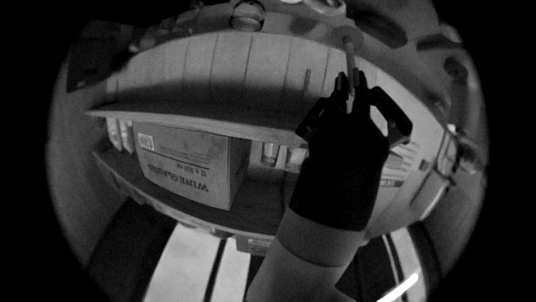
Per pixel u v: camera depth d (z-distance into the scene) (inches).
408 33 4.05
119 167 14.46
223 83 16.73
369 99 3.84
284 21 11.99
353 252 2.20
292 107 17.53
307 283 1.98
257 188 20.57
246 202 17.30
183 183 10.79
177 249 26.76
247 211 15.80
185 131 8.65
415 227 32.06
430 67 5.16
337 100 4.76
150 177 11.57
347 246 2.17
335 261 2.07
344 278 22.64
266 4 9.69
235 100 17.66
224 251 31.69
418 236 25.59
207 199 11.26
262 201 18.02
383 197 23.43
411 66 9.32
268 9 10.86
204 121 8.05
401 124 2.38
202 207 14.63
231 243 34.88
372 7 4.35
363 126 3.40
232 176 11.02
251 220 14.54
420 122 14.85
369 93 3.75
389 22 4.82
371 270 22.10
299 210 3.16
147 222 29.20
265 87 16.70
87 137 11.50
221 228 13.03
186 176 10.36
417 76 10.25
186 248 28.41
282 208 16.64
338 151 4.01
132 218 26.76
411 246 23.33
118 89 16.56
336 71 14.80
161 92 17.41
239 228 13.09
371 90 3.52
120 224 21.18
